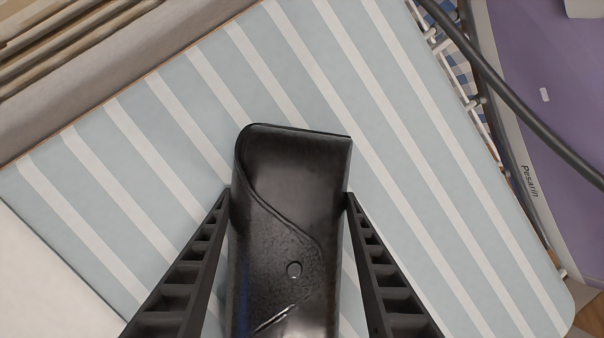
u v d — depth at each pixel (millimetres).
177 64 171
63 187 164
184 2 525
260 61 179
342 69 189
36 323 164
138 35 518
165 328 104
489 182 216
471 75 546
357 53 190
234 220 155
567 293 240
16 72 436
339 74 189
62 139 163
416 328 108
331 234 164
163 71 171
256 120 181
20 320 163
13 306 162
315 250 156
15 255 160
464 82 568
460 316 220
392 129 199
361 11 189
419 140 203
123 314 175
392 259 128
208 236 143
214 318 185
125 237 172
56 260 164
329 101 189
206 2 547
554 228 224
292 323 161
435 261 213
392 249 205
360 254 137
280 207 155
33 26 385
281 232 152
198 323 111
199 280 113
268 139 159
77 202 166
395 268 125
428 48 202
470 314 222
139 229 173
